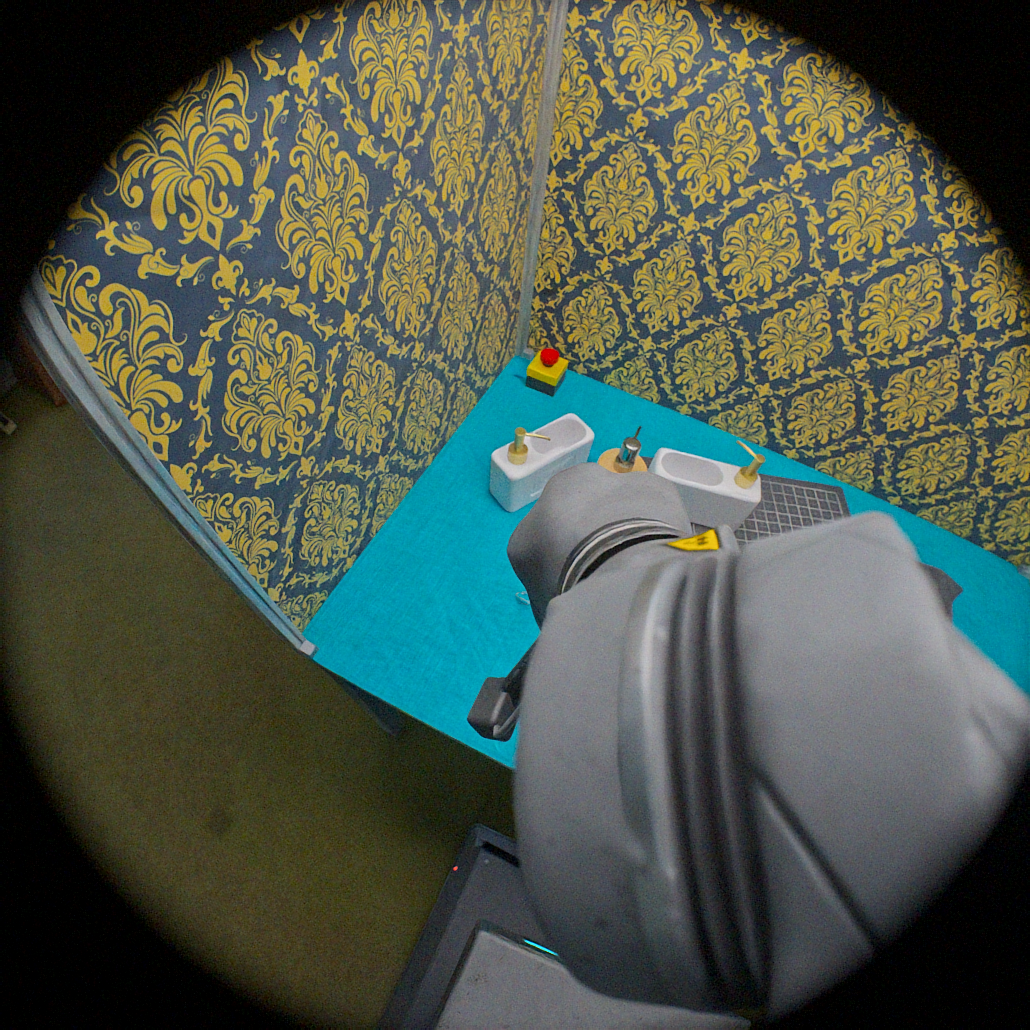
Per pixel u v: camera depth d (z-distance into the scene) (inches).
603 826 2.36
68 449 69.91
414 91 17.46
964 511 35.75
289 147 13.82
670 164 27.52
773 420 38.18
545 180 31.27
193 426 15.41
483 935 16.48
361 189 17.69
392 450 29.65
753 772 2.10
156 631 56.76
